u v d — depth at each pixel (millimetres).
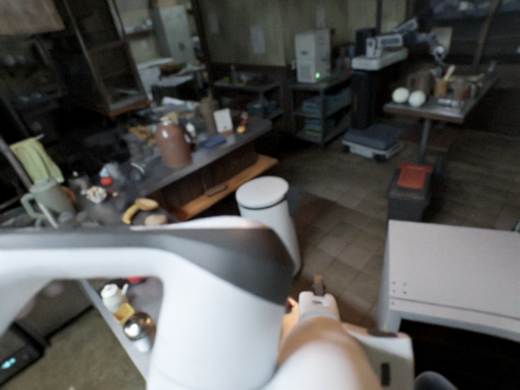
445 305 940
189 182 1970
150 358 744
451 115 1959
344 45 4144
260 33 3468
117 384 1696
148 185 1637
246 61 3849
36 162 1527
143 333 801
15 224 1955
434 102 2139
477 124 3605
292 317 863
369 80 3164
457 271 1033
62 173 4257
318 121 3712
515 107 3273
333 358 202
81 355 1876
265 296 204
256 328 201
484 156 3153
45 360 1883
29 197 1342
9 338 1684
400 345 280
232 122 2252
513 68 3129
